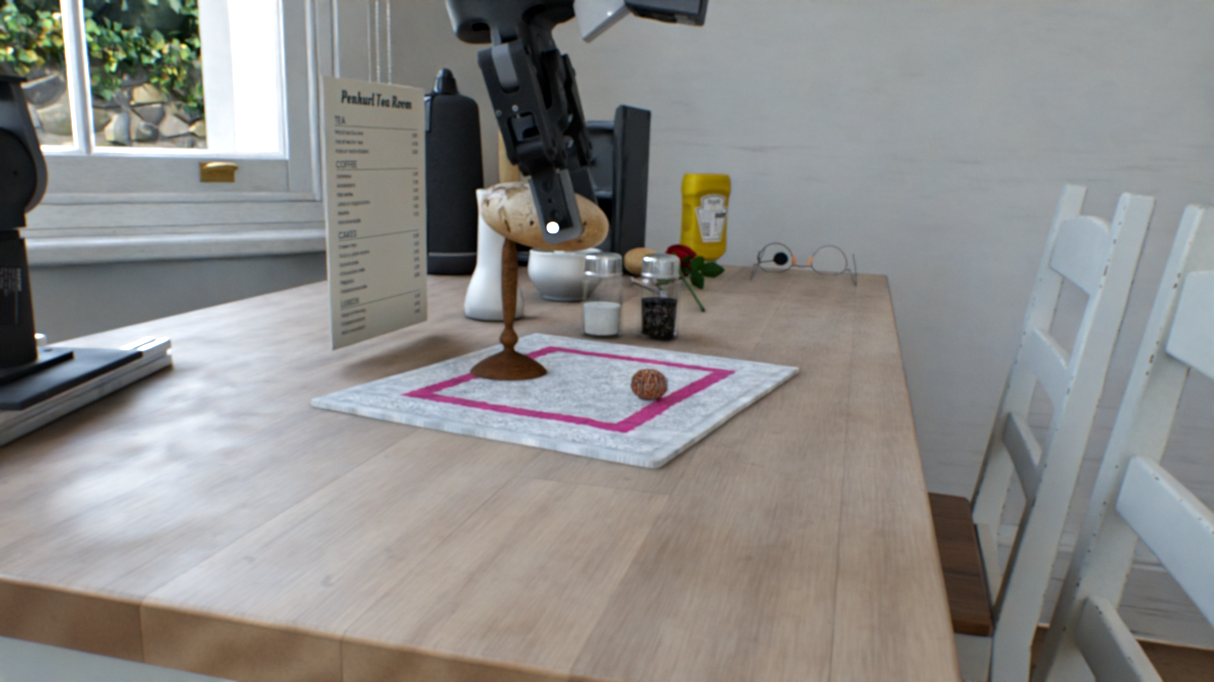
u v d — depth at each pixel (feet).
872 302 3.773
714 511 1.532
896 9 5.767
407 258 2.715
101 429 1.844
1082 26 5.540
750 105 6.097
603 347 2.691
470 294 3.106
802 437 1.948
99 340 2.622
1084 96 5.613
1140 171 5.623
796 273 4.603
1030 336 4.011
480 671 1.074
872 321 3.340
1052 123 5.686
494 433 1.860
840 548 1.405
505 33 1.615
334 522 1.437
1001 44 5.665
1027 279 5.903
